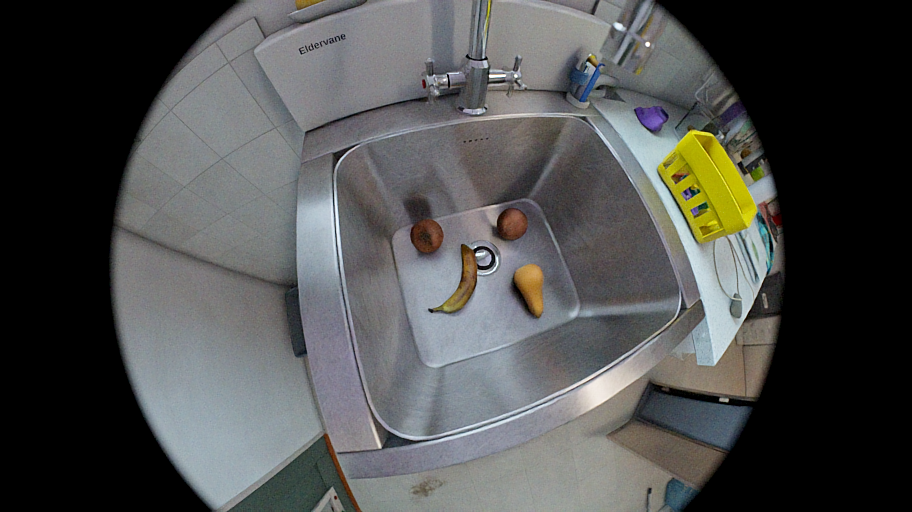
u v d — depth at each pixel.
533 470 0.826
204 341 0.432
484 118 0.268
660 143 0.285
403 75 0.232
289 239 0.628
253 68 0.161
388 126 0.261
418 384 0.298
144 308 0.235
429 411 0.217
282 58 0.144
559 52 0.219
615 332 0.255
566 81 0.277
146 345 0.215
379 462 0.152
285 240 0.623
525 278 0.404
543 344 0.350
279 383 0.732
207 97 0.151
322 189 0.231
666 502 0.576
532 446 0.871
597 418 0.898
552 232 0.496
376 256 0.342
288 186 0.422
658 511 0.570
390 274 0.405
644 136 0.284
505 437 0.161
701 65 0.193
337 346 0.183
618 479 0.751
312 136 0.260
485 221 0.505
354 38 0.160
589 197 0.347
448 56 0.217
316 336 0.184
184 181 0.240
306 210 0.223
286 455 0.562
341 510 0.625
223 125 0.210
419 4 0.139
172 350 0.299
